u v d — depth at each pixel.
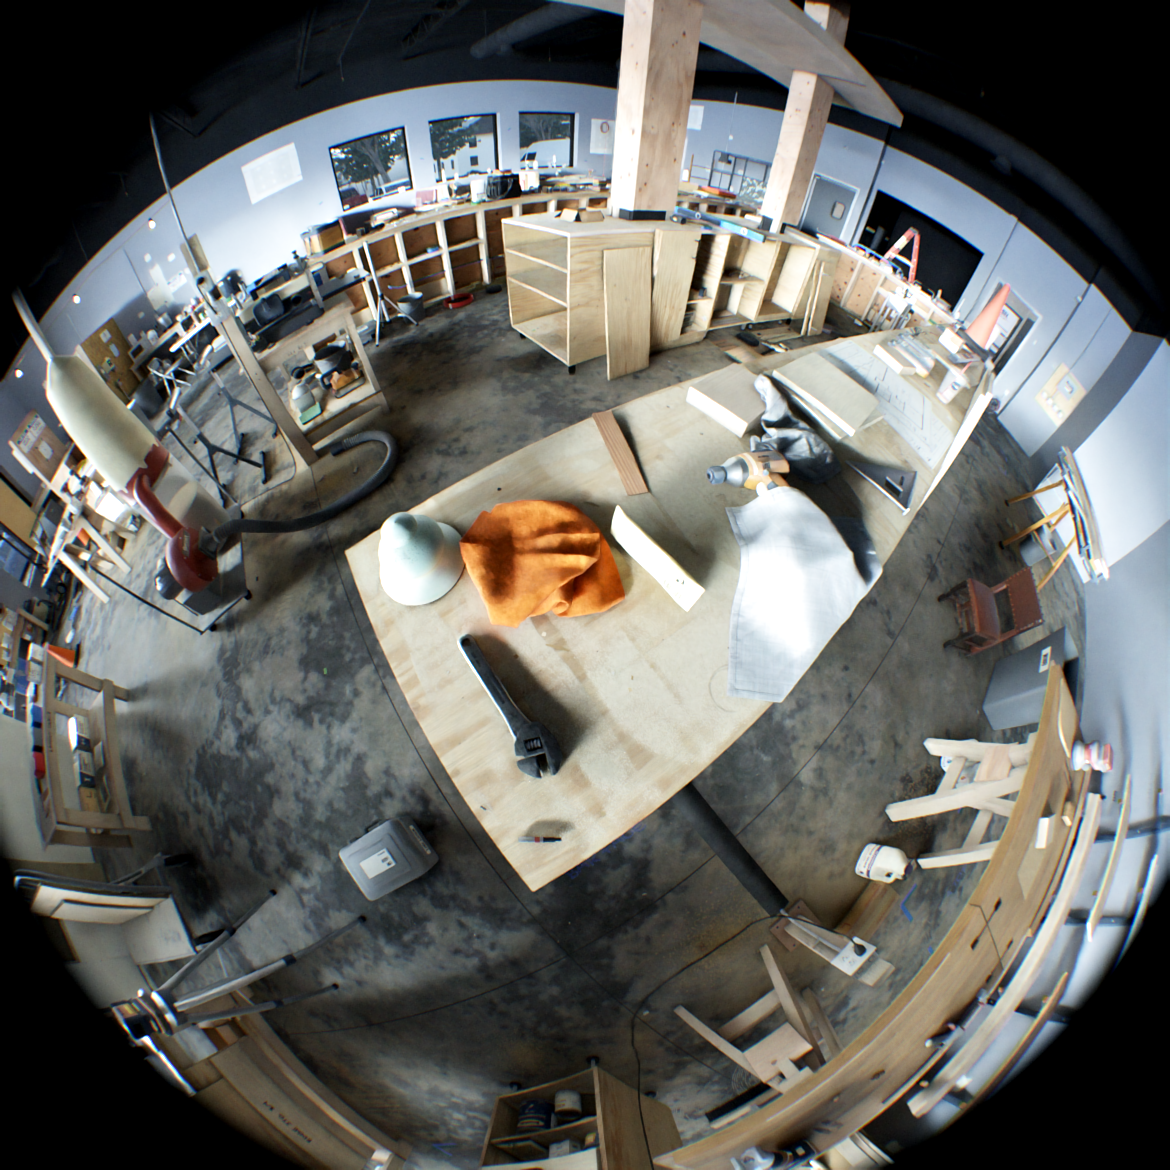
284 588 1.477
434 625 0.467
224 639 1.335
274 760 1.133
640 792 0.391
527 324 2.275
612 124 3.613
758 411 0.628
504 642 0.462
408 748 1.232
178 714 1.119
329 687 1.302
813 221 3.767
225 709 1.188
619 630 0.475
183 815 0.886
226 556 1.430
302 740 1.192
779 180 1.529
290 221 2.610
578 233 1.279
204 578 1.128
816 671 1.413
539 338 2.176
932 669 1.413
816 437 0.631
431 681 0.436
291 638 1.375
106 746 0.695
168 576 1.003
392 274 2.306
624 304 1.759
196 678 1.223
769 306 2.688
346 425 1.969
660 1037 0.712
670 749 0.414
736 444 0.633
